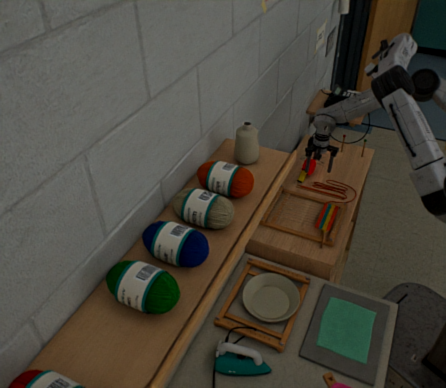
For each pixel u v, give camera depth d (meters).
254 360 1.241
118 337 0.754
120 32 0.717
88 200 0.752
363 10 3.202
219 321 1.385
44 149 0.628
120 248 0.890
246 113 1.380
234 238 0.942
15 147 0.580
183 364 1.298
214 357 1.316
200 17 0.950
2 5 0.510
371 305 1.447
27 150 0.600
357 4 3.181
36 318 0.706
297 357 1.314
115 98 0.749
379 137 3.665
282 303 1.464
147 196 0.940
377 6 3.145
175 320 0.780
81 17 0.632
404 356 1.822
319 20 1.955
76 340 0.750
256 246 1.650
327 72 2.438
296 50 1.730
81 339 0.751
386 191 3.095
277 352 1.328
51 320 0.743
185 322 0.777
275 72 1.551
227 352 1.273
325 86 2.489
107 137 0.760
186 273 0.866
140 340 0.749
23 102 0.573
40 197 0.645
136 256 0.902
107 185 0.793
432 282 2.450
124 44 0.734
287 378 1.263
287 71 1.688
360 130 3.757
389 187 3.131
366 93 1.682
